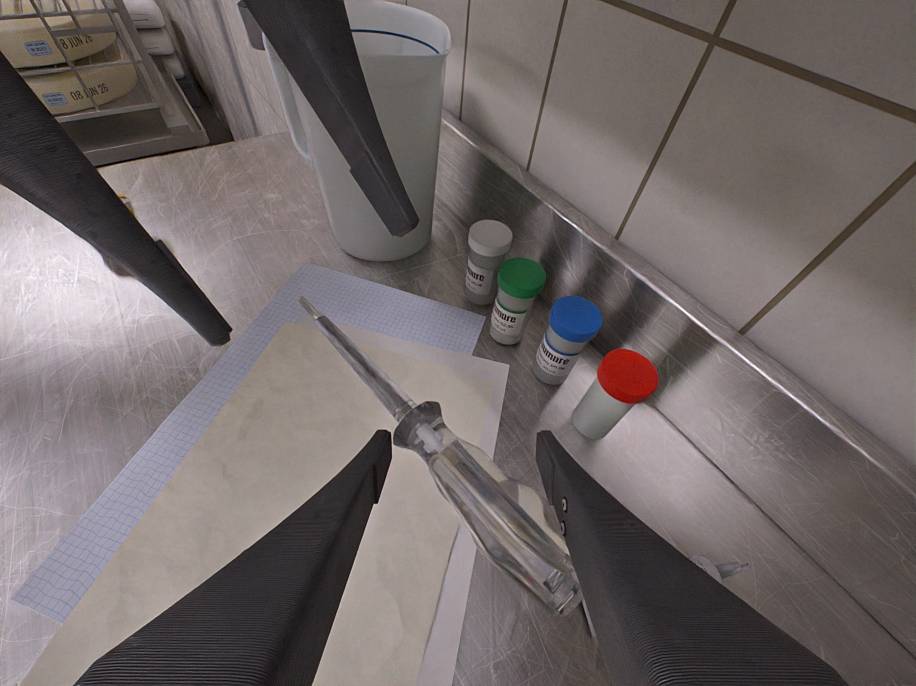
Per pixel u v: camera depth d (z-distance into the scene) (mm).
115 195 72
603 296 347
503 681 229
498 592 256
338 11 97
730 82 226
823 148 205
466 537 273
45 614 230
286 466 291
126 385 322
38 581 239
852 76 186
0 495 266
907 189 187
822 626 259
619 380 268
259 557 69
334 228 420
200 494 275
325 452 300
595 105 302
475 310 404
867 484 233
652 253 314
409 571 257
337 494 89
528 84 347
